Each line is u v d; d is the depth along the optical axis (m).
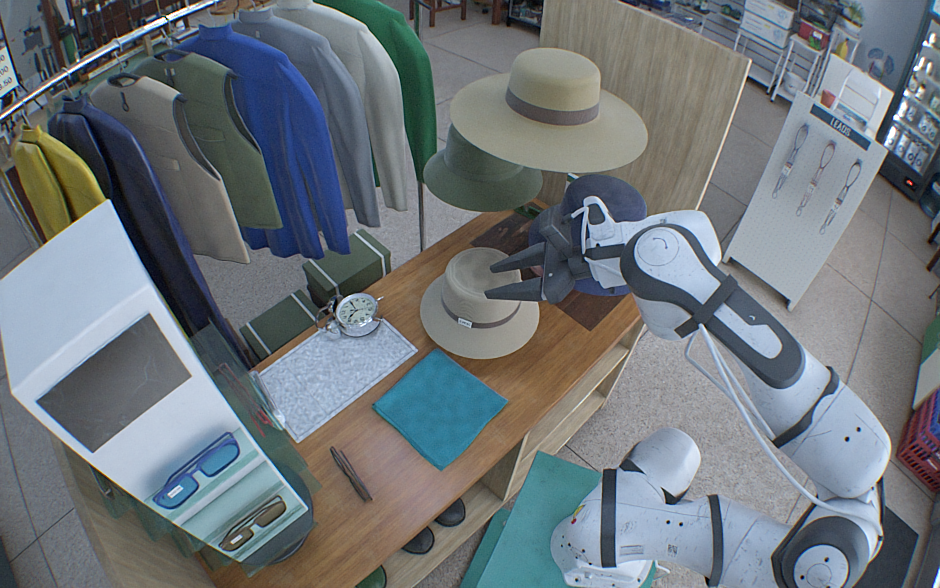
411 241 2.457
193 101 0.968
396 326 1.229
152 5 3.494
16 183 1.661
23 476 1.508
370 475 0.994
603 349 1.210
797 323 2.241
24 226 0.810
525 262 0.798
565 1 1.050
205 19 4.843
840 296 2.380
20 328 0.340
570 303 1.293
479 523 1.558
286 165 1.192
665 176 1.158
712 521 0.560
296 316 2.014
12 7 2.235
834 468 0.426
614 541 0.610
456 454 1.031
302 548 0.885
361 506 0.951
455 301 1.091
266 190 1.144
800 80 3.695
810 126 1.695
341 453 1.020
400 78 1.262
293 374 1.127
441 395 1.113
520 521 0.995
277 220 1.220
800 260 2.085
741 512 0.559
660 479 0.664
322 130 1.090
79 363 0.353
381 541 0.909
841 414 0.433
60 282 0.377
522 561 0.941
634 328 1.547
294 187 1.232
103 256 0.399
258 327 1.971
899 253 2.692
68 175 0.760
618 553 0.615
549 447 1.736
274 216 1.210
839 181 1.718
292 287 2.253
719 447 1.829
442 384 1.130
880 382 2.017
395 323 1.235
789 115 1.746
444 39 4.076
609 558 0.616
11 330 0.338
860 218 2.885
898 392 1.975
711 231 0.629
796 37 3.370
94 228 0.424
